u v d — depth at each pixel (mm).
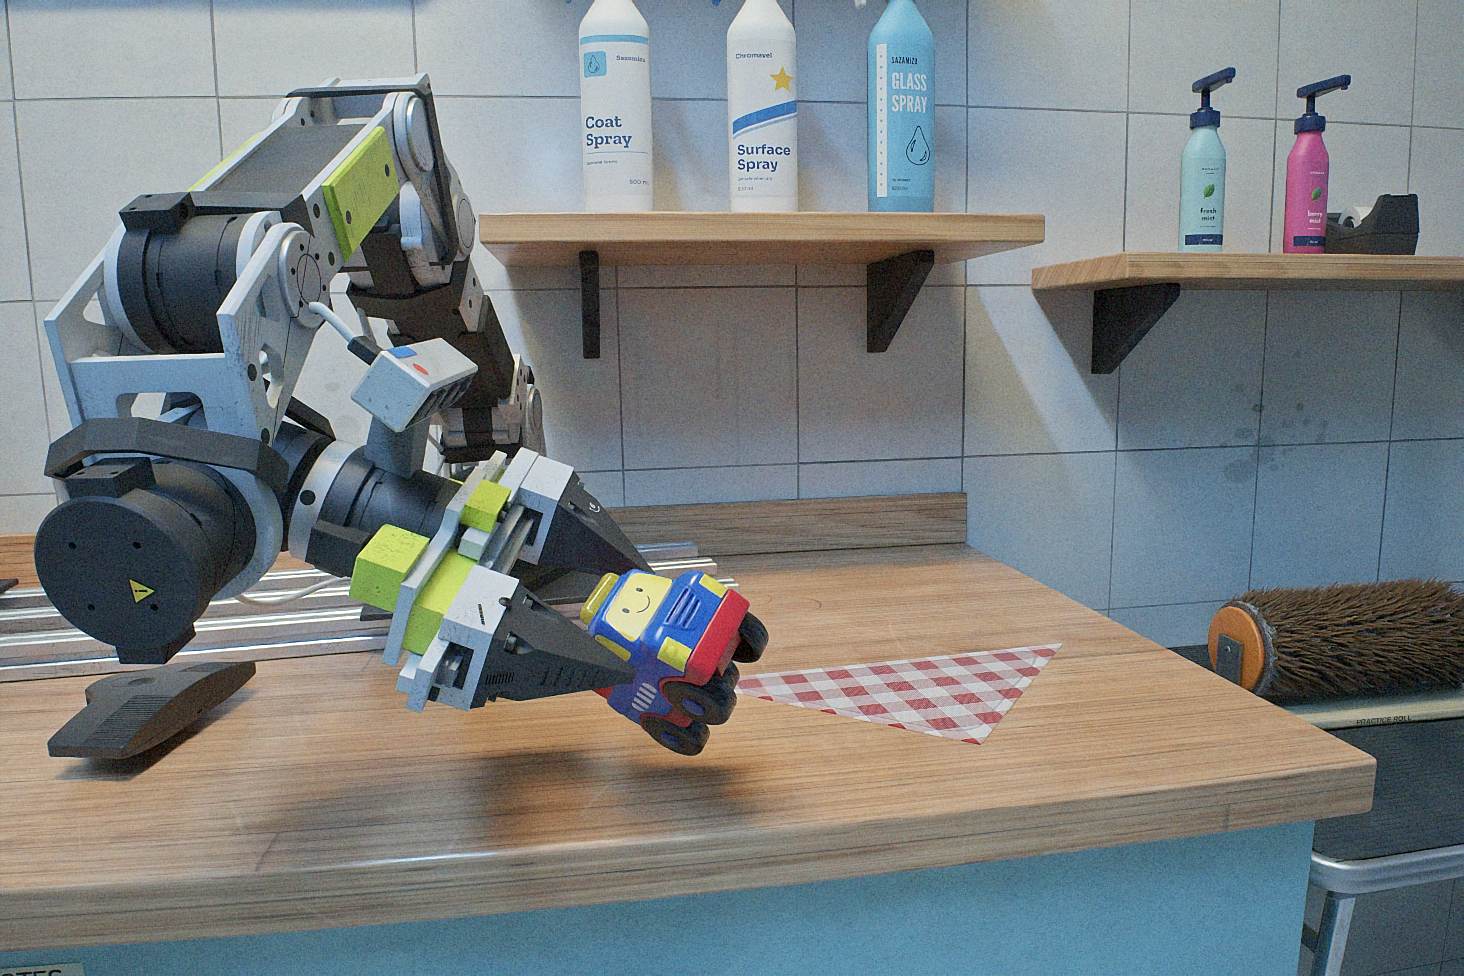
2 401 926
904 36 842
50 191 904
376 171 476
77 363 347
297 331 387
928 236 814
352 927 468
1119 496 1131
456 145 957
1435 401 1182
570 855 444
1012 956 530
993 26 1022
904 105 851
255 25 911
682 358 1026
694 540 1039
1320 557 1189
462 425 773
